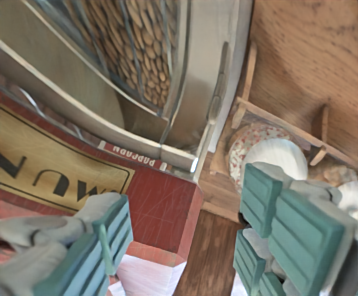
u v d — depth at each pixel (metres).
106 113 0.119
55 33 0.122
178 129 0.132
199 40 0.151
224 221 2.489
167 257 0.125
